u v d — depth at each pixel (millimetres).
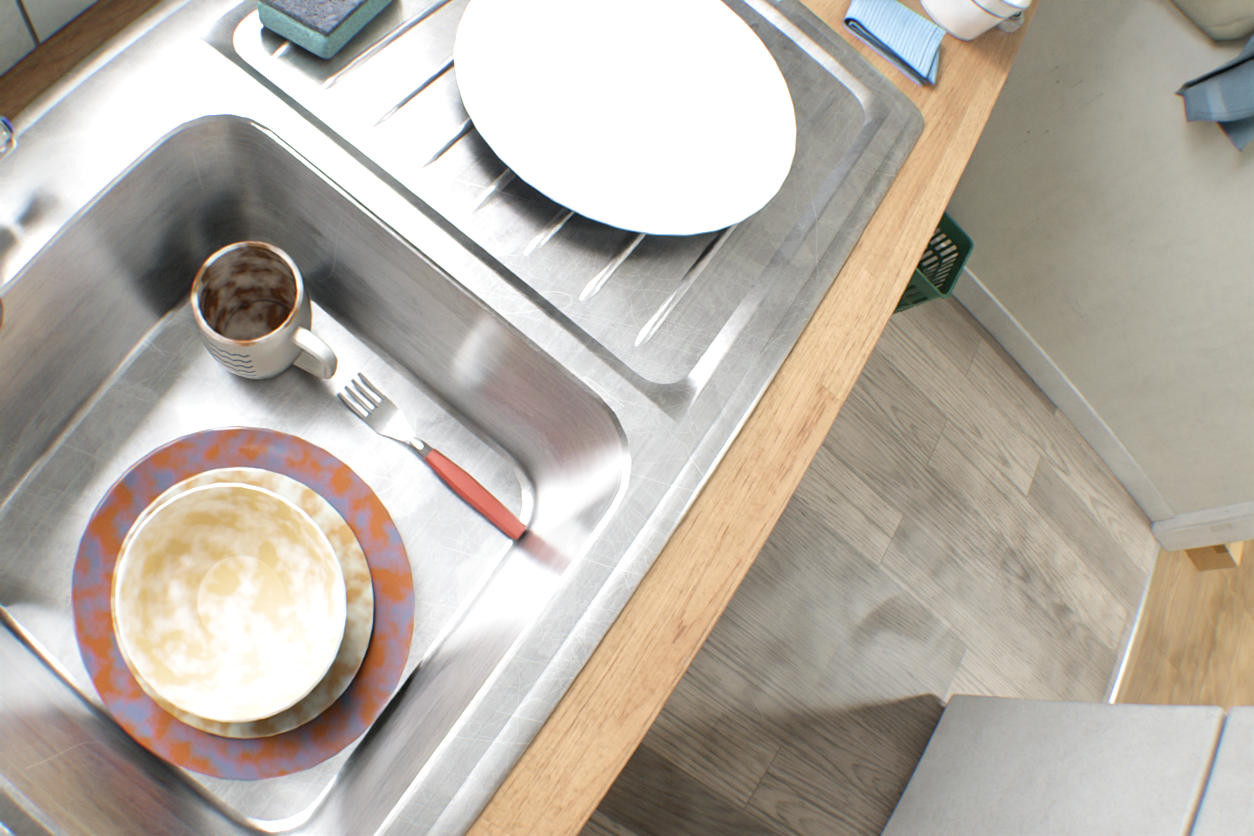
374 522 524
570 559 421
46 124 357
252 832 450
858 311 526
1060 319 1686
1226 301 1313
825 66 590
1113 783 988
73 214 355
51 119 359
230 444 501
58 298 383
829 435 1597
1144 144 1200
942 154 610
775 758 1381
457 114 459
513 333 434
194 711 401
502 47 465
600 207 452
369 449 553
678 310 479
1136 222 1343
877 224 556
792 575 1487
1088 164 1322
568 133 473
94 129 368
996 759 1260
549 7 490
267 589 485
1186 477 1764
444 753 363
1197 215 1226
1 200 339
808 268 516
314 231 478
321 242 485
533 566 480
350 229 446
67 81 365
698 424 457
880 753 1462
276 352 476
